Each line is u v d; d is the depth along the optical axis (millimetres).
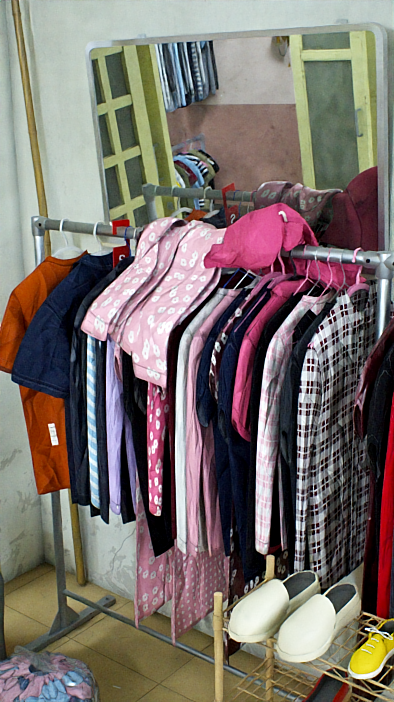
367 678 1665
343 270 2076
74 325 2374
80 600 2993
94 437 2395
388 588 1916
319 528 2096
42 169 3066
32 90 3009
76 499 2664
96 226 2541
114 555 3289
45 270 2584
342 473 2134
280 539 2242
